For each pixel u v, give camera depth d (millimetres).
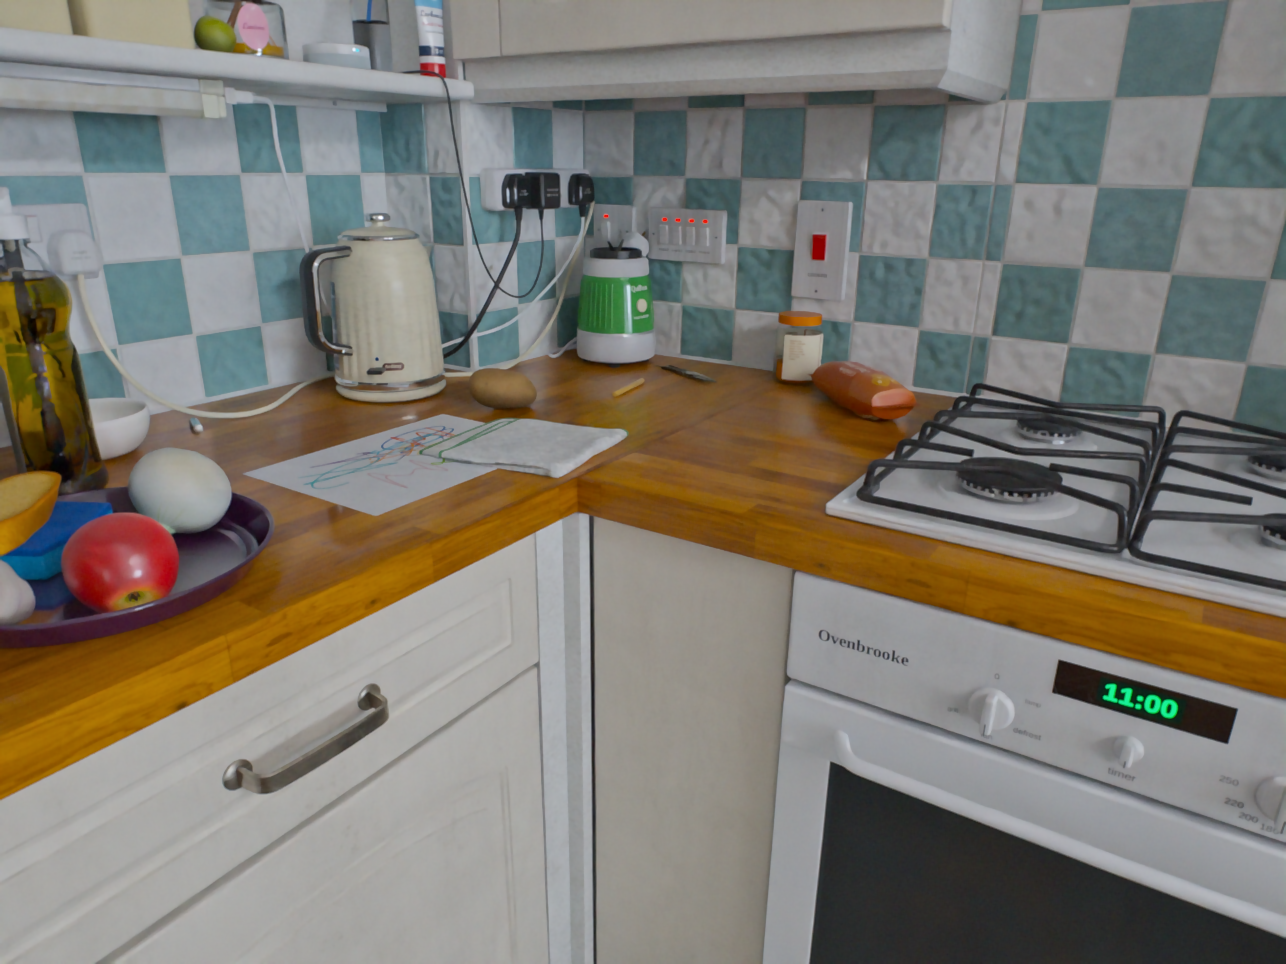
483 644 899
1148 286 1131
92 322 1052
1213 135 1051
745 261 1428
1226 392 1118
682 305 1518
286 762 716
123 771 599
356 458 996
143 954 641
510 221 1416
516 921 1060
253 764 689
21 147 981
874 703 825
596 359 1451
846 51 978
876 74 969
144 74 930
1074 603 696
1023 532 768
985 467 844
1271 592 686
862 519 830
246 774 666
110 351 1066
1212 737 669
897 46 948
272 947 746
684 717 985
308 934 775
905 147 1244
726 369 1456
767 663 901
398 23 1307
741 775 964
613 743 1060
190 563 724
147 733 608
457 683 877
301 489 900
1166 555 750
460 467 971
